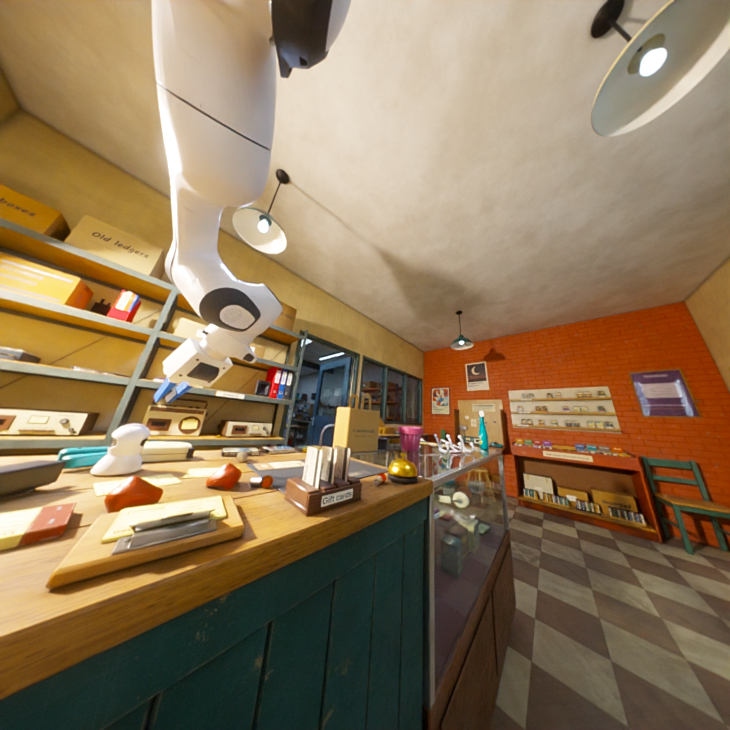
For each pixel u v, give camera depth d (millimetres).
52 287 995
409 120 1138
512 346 3681
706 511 1722
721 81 893
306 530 256
